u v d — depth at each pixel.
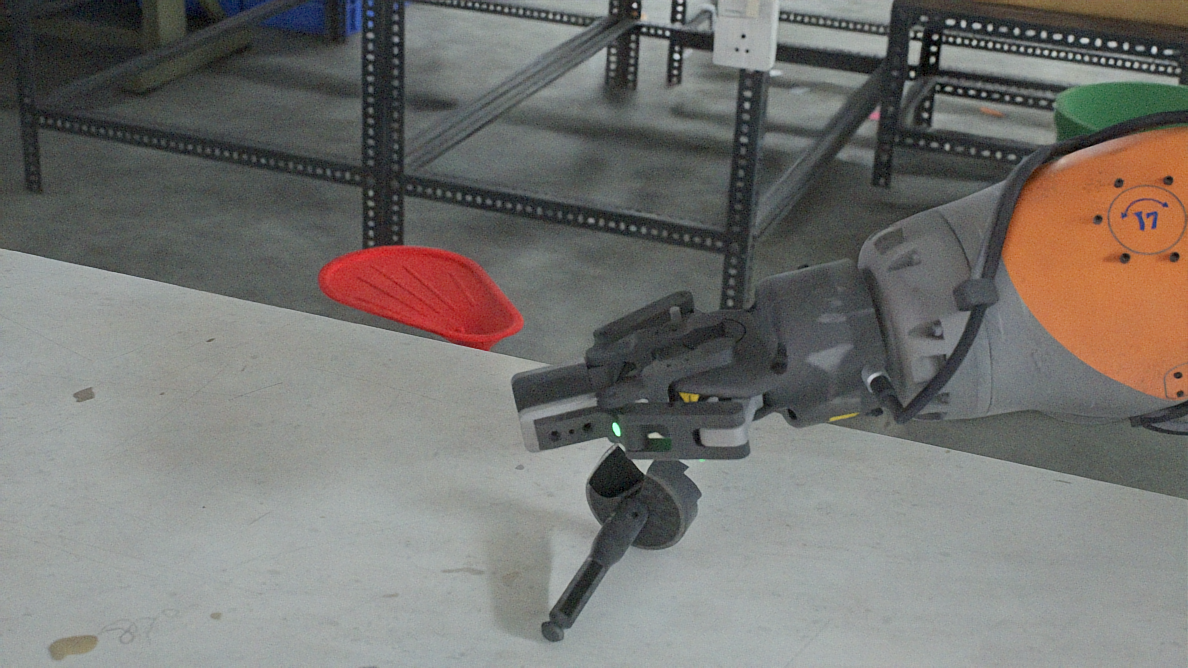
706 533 0.941
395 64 3.091
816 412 0.857
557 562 0.909
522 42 4.610
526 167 3.740
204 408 1.044
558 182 3.665
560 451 1.016
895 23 3.590
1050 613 0.887
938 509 0.975
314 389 1.073
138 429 1.017
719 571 0.908
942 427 2.745
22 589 0.865
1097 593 0.905
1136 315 0.823
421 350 1.129
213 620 0.848
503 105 3.556
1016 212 0.845
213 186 3.554
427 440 1.021
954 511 0.974
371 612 0.861
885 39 4.799
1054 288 0.827
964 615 0.882
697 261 3.311
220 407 1.046
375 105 3.135
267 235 3.332
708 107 4.176
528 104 4.134
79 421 1.023
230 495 0.955
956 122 4.157
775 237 3.440
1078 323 0.828
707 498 0.975
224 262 3.206
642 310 0.919
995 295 0.823
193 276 3.142
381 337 1.143
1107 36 3.450
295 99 4.089
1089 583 0.914
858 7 5.103
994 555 0.934
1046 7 3.500
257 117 3.959
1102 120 3.005
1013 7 3.515
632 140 3.932
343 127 3.923
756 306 0.905
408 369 1.103
